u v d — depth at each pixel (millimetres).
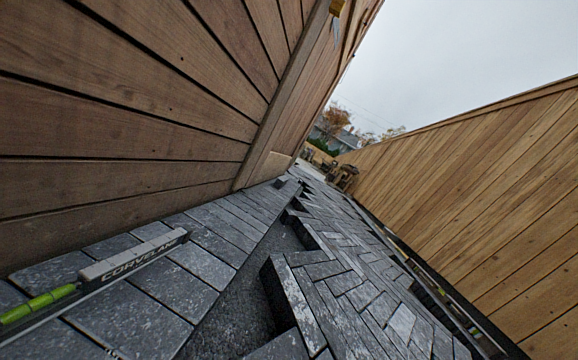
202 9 213
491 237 1097
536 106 1321
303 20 433
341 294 480
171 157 299
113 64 171
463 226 1297
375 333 406
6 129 138
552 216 902
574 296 700
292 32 417
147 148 251
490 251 1060
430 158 2175
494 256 1029
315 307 373
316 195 1658
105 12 149
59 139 168
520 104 1462
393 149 3516
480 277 1032
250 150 566
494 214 1158
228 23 254
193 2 201
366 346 359
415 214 1830
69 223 219
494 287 951
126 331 196
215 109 326
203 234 385
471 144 1697
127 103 199
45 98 147
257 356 239
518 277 889
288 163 1433
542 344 708
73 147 180
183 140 300
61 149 173
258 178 828
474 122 1841
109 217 262
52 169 176
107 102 192
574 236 794
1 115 132
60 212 202
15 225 175
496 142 1460
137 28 172
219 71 287
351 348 334
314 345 297
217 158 429
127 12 160
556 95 1227
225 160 471
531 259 884
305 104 904
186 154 326
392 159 3261
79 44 146
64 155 178
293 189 1325
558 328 693
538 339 725
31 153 158
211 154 397
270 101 513
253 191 795
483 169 1423
